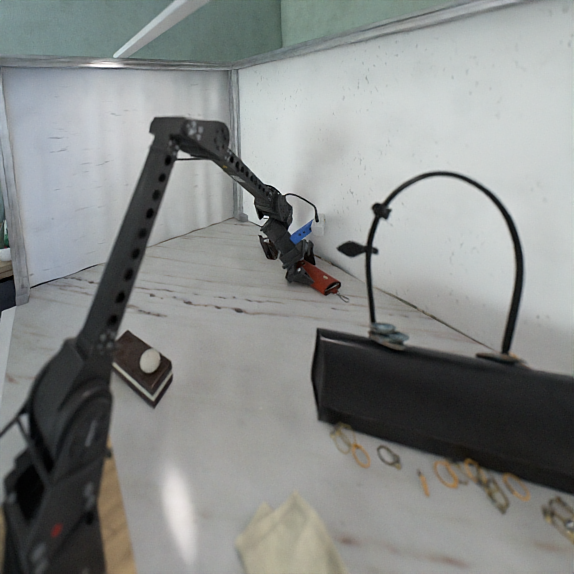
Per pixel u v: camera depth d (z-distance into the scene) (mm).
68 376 280
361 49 622
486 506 300
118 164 832
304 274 645
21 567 229
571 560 263
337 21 1561
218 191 1042
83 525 256
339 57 672
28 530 233
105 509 306
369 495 313
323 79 718
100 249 819
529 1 398
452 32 485
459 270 509
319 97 733
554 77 392
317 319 566
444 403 332
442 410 332
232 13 1672
